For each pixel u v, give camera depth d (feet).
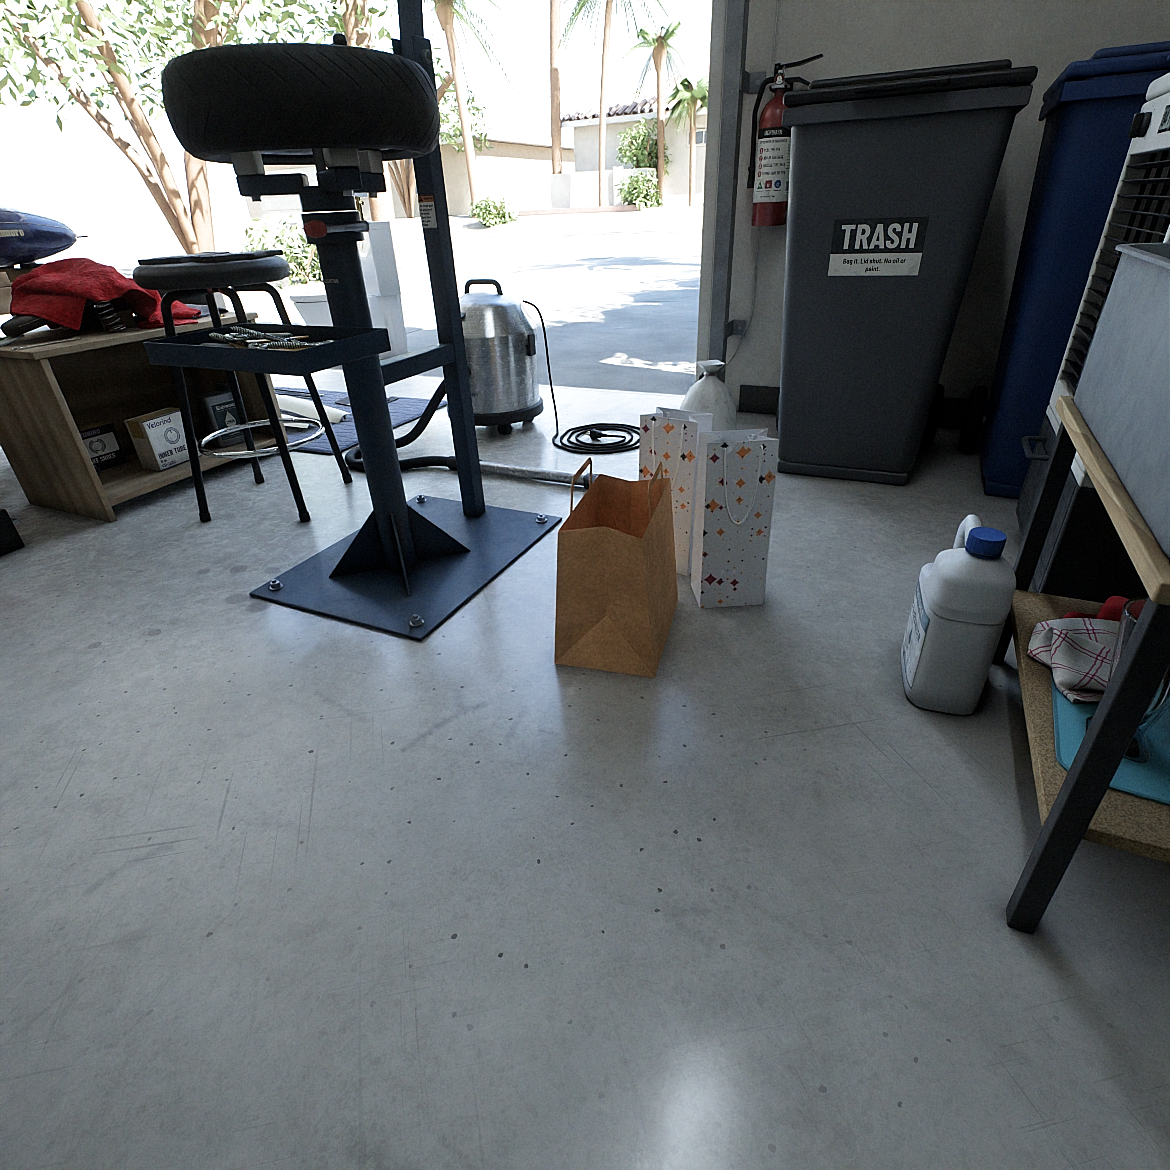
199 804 2.990
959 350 6.869
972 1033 2.053
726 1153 1.819
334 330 3.732
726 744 3.184
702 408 6.078
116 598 4.684
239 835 2.830
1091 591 3.577
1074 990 2.150
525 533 5.284
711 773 3.027
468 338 7.033
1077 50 5.514
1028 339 4.947
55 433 5.585
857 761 3.054
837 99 4.641
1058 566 3.588
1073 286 4.666
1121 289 2.515
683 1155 1.819
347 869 2.661
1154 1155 1.778
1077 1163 1.770
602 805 2.891
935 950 2.281
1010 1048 2.013
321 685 3.715
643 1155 1.823
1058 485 3.096
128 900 2.579
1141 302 2.255
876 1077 1.961
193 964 2.345
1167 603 1.609
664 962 2.283
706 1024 2.106
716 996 2.179
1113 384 2.379
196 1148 1.878
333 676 3.784
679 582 4.556
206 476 6.866
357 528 5.565
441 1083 1.993
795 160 4.987
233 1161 1.848
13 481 6.977
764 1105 1.912
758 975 2.232
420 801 2.953
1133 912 2.371
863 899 2.457
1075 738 2.451
